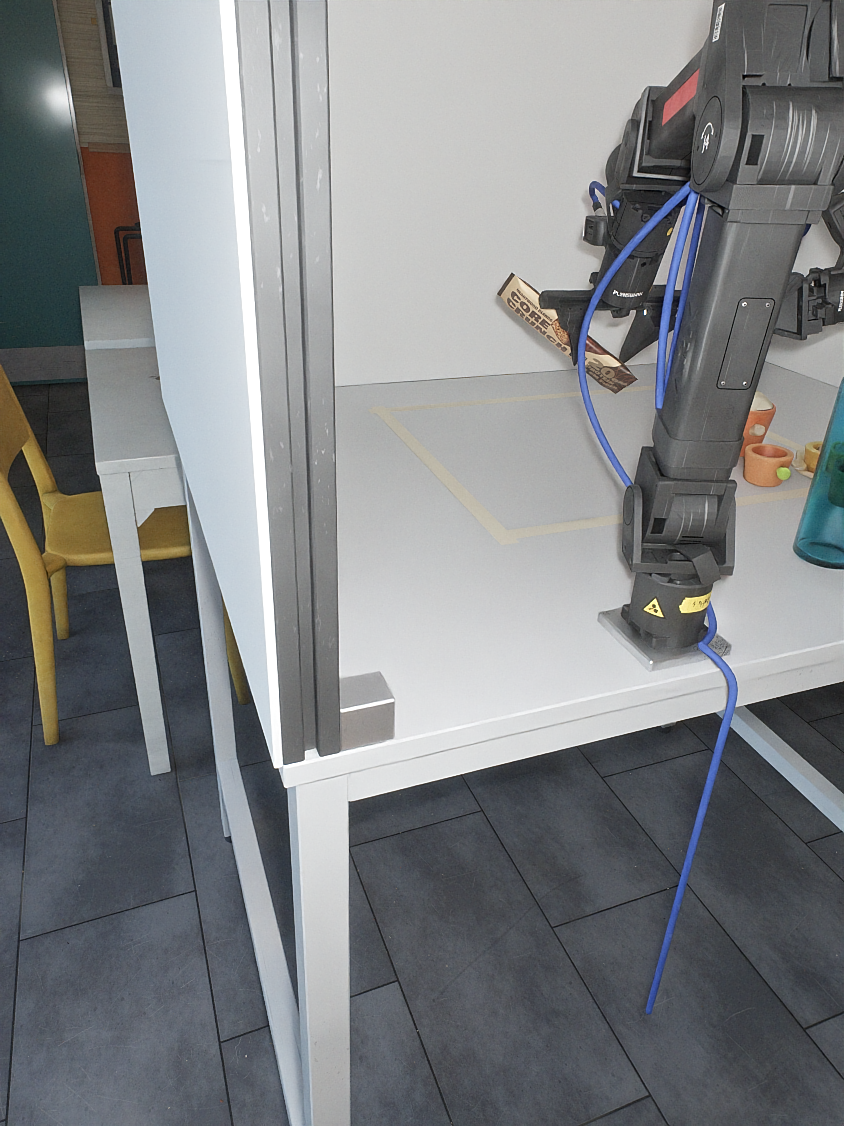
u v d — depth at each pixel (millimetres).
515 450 1080
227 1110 1196
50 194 3869
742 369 560
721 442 590
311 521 461
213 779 1777
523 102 1210
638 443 1121
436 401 1258
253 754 1850
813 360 1444
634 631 678
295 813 585
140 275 4215
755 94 475
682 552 645
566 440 1121
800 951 1460
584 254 1358
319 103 364
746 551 841
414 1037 1296
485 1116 1200
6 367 4136
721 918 1513
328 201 384
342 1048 727
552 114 1233
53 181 3850
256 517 450
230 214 387
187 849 1607
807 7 494
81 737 1882
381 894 1529
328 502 458
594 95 1243
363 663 643
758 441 1071
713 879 1590
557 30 1181
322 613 491
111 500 1455
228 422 509
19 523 1614
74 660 2143
